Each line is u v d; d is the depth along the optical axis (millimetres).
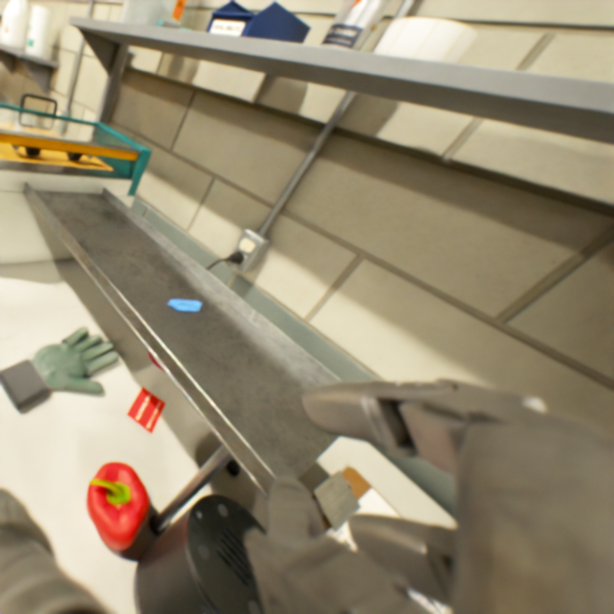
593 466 67
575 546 57
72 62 1568
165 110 1087
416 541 128
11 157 741
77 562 377
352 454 620
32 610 74
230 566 293
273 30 625
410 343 608
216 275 952
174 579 291
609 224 437
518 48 492
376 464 615
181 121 1034
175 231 1075
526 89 329
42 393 530
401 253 613
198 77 971
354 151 665
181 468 506
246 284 876
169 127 1076
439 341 576
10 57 2155
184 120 1029
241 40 577
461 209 547
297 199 759
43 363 573
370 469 602
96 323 737
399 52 453
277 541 104
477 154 530
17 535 106
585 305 455
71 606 79
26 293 759
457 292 555
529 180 489
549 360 481
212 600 256
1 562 91
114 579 374
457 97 405
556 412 478
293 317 780
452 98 418
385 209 629
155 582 317
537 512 63
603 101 295
